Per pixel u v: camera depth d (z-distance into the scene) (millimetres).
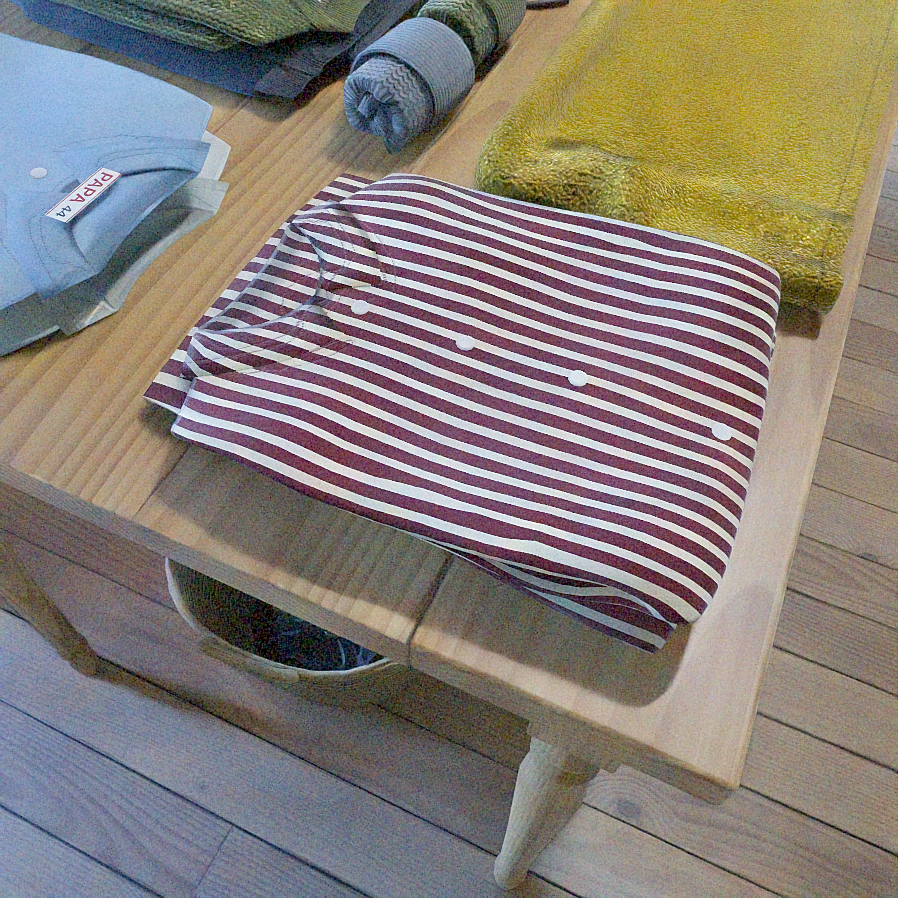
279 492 412
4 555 868
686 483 371
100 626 1175
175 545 400
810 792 1061
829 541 1281
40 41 657
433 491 369
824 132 570
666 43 635
